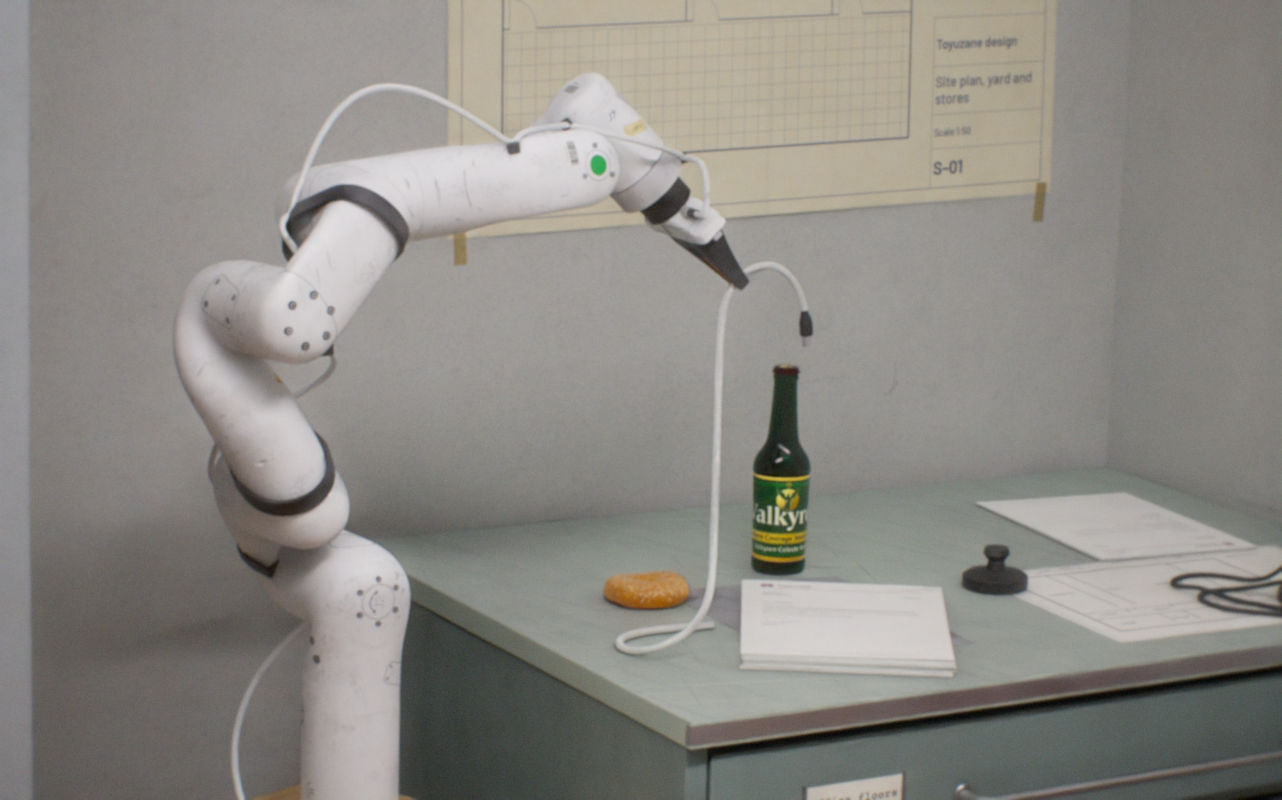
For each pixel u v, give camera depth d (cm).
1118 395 435.0
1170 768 345.4
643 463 403.7
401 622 323.7
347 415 383.2
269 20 369.7
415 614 369.7
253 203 372.8
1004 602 365.2
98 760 375.7
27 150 242.4
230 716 382.8
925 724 333.5
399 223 310.0
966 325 423.3
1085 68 425.2
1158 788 349.6
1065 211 427.7
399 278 383.3
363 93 316.5
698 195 400.1
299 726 387.4
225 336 311.6
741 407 409.0
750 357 408.4
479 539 386.3
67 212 362.2
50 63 358.2
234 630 381.1
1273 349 407.5
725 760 322.1
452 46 380.9
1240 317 412.5
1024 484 423.2
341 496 319.2
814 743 326.9
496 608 356.6
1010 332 426.8
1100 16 424.9
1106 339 434.6
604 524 395.5
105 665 374.0
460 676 361.0
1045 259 427.5
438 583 366.1
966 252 421.2
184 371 313.5
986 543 391.7
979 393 426.2
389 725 325.2
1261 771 356.4
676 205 338.1
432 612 366.0
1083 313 432.0
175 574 376.2
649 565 376.8
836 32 405.3
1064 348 431.5
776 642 340.1
